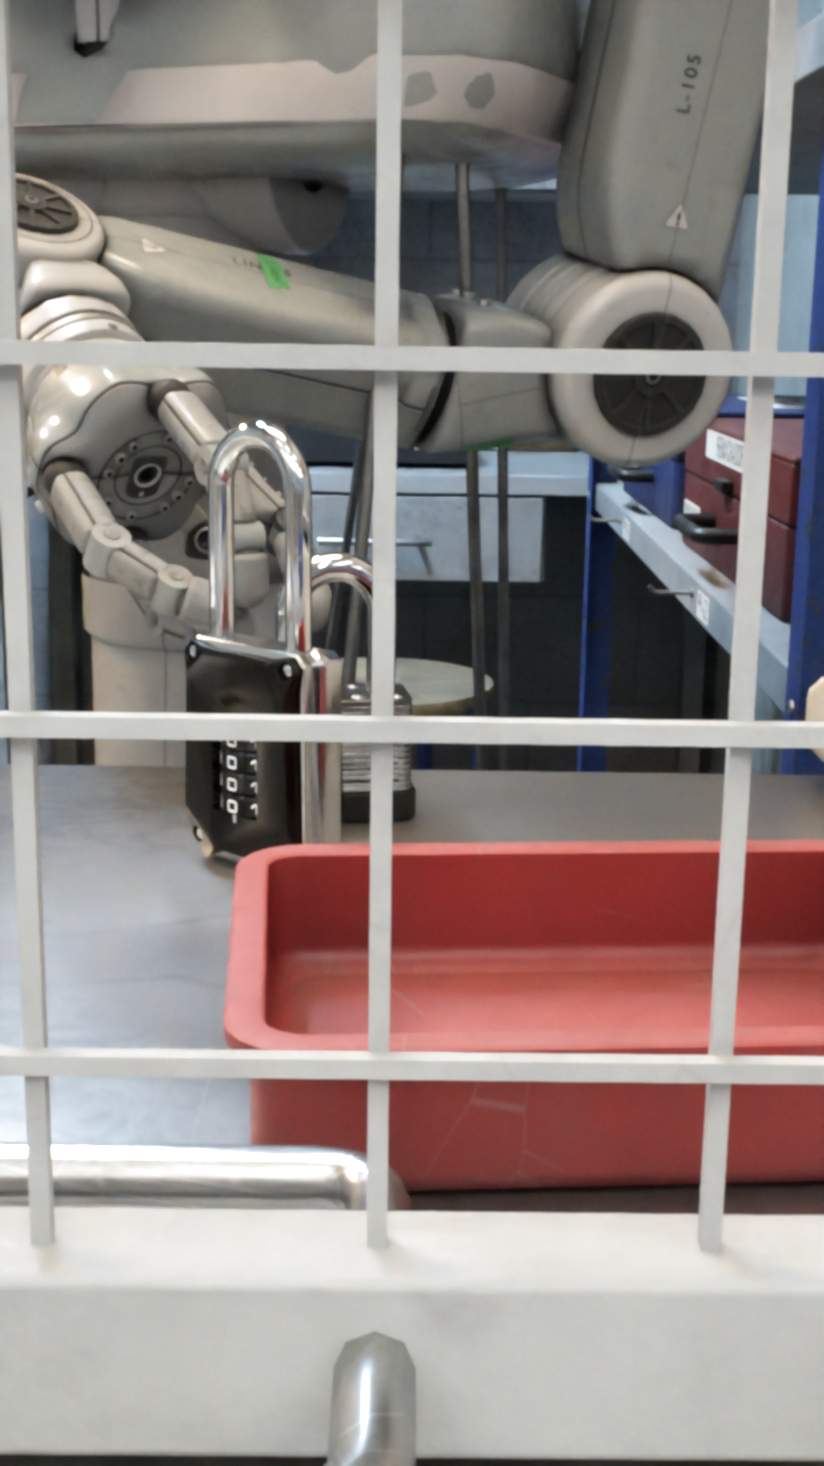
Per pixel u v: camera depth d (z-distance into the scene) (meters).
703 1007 0.432
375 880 0.248
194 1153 0.308
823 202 0.919
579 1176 0.345
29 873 0.248
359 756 0.591
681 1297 0.254
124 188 0.881
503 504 1.007
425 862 0.450
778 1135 0.346
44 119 0.818
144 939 0.483
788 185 1.852
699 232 0.811
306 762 0.519
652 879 0.456
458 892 0.453
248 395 0.786
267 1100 0.340
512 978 0.449
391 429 0.233
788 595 1.153
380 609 0.239
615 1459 0.268
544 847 0.454
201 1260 0.258
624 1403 0.258
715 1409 0.258
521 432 0.826
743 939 0.462
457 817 0.603
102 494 0.677
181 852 0.560
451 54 0.741
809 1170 0.349
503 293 0.979
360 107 0.755
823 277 0.917
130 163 0.822
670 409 0.832
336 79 0.756
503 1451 0.260
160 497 0.694
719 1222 0.262
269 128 0.780
